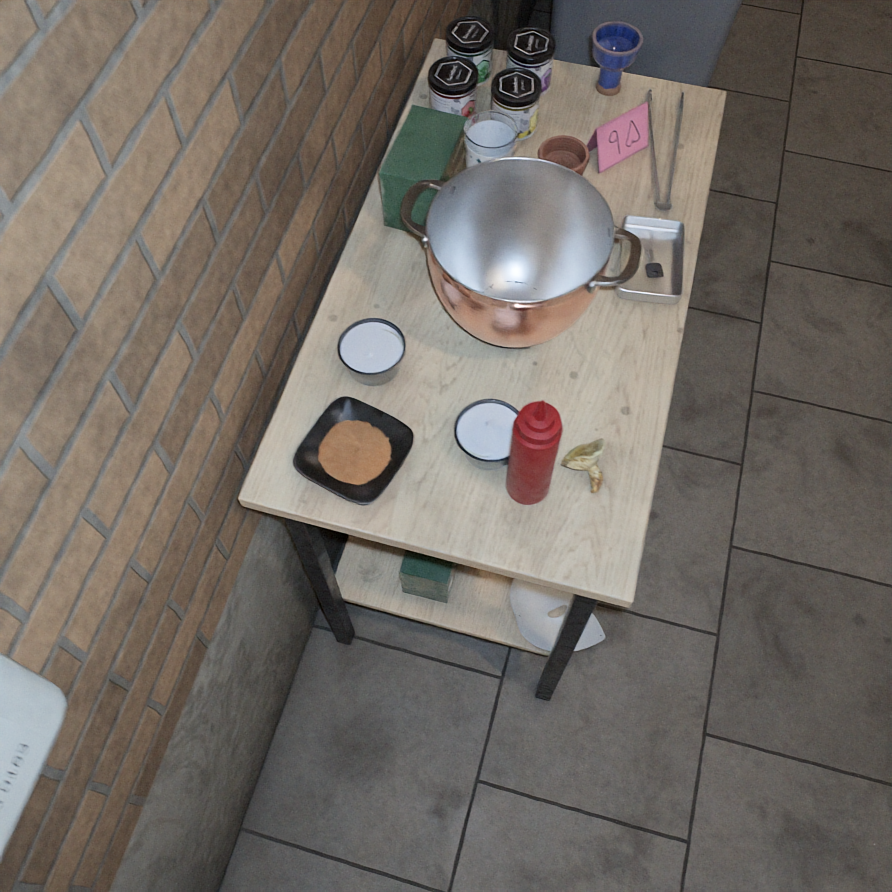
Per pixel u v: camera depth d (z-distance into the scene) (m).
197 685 1.207
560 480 1.105
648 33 1.807
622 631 1.775
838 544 1.857
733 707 1.703
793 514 1.890
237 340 1.056
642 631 1.775
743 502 1.905
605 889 1.557
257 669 1.478
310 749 1.675
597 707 1.706
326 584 1.432
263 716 1.588
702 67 1.844
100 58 0.662
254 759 1.596
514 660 1.750
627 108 1.413
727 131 2.428
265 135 0.991
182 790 1.249
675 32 1.787
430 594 1.557
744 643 1.761
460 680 1.733
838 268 2.201
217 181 0.903
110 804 1.013
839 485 1.921
